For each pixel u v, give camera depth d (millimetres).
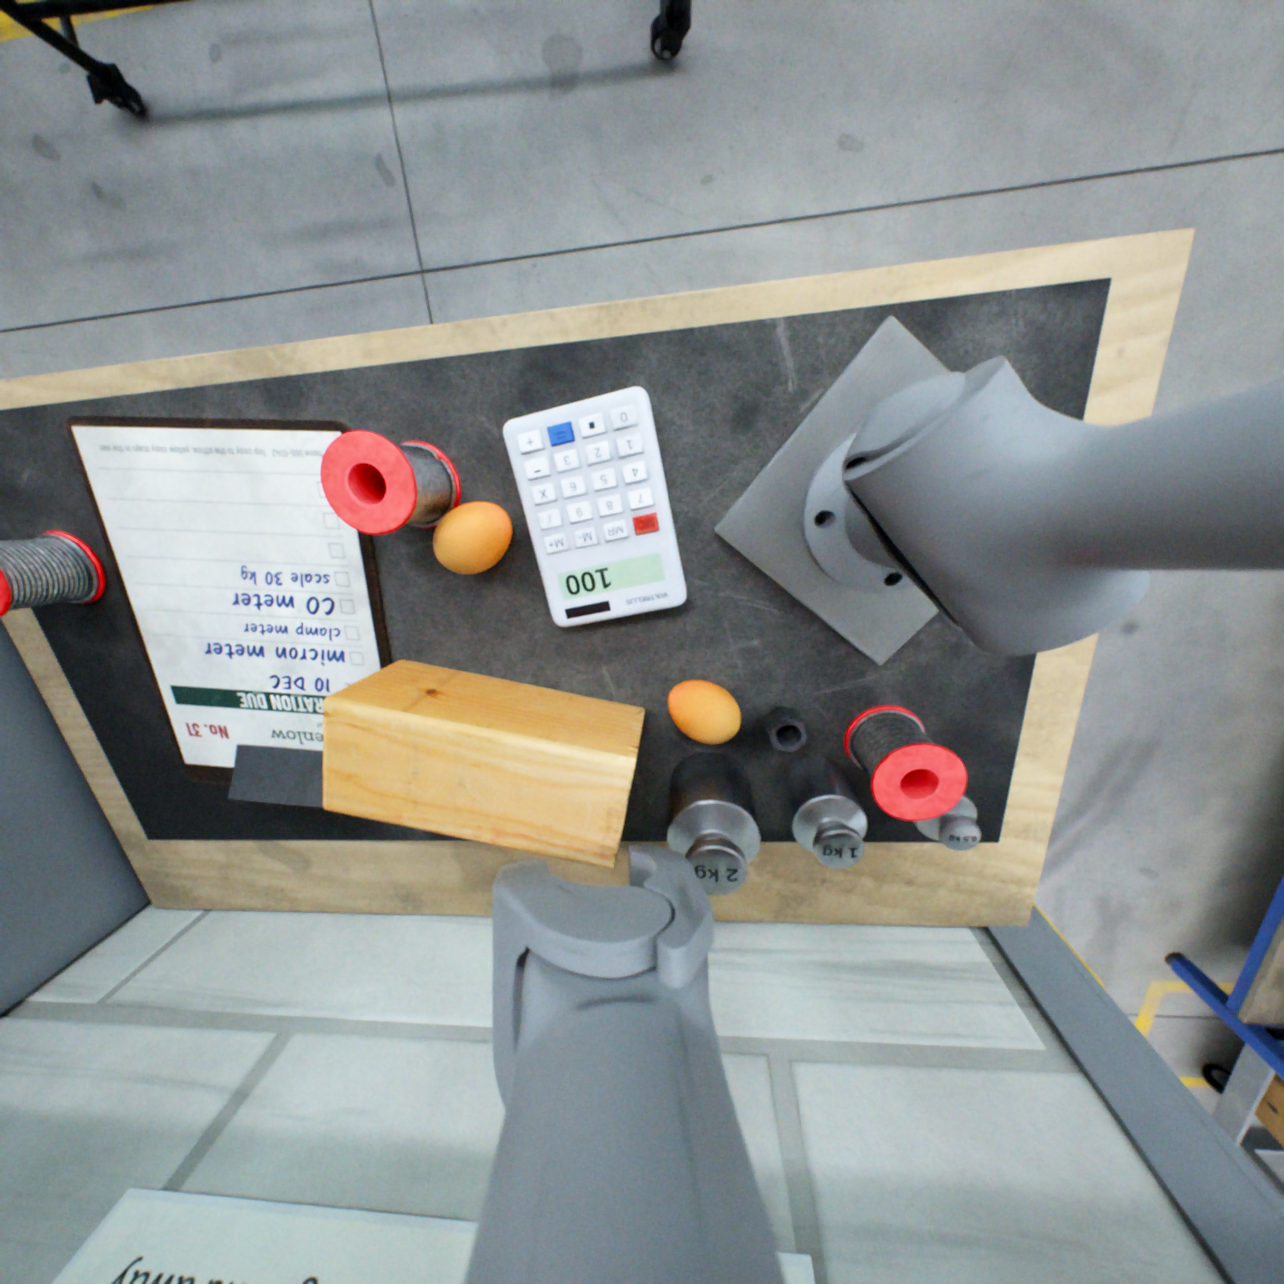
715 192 972
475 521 295
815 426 282
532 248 1033
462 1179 284
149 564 364
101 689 413
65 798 448
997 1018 345
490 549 303
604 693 368
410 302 1089
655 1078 107
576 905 172
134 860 482
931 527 178
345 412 318
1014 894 396
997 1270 237
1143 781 1302
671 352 289
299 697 390
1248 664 1176
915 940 408
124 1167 301
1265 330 962
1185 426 113
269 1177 292
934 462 164
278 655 379
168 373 323
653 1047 116
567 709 337
